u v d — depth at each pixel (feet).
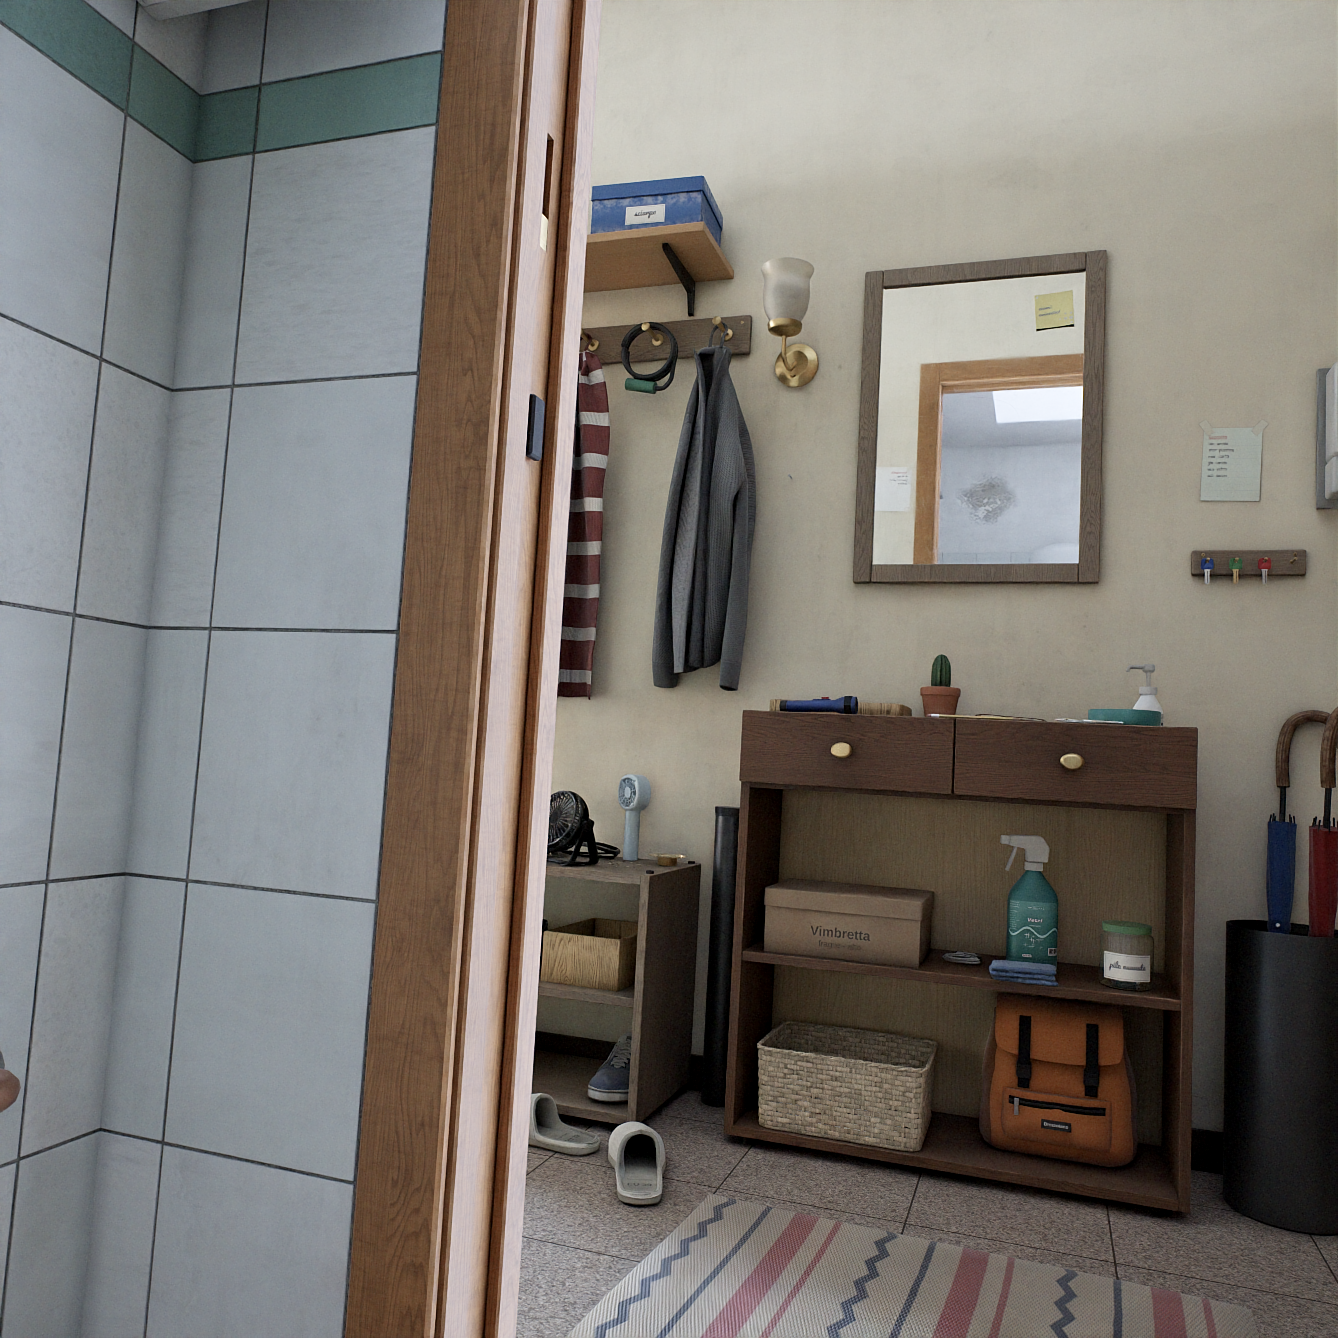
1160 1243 5.613
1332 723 5.912
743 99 8.448
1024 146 7.709
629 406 8.504
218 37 3.052
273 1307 2.599
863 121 8.114
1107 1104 6.277
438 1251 2.484
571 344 3.004
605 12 8.925
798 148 8.261
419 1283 2.469
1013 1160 6.356
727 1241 5.316
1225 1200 6.202
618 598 8.374
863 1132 6.483
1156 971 6.857
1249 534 6.997
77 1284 2.760
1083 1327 4.671
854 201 8.076
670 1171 6.222
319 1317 2.557
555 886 8.307
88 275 2.714
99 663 2.776
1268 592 6.928
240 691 2.807
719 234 8.250
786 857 7.684
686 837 8.010
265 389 2.877
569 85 3.023
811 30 8.321
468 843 2.567
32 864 2.606
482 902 2.605
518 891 2.833
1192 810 6.049
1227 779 6.899
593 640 8.158
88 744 2.750
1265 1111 5.982
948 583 7.580
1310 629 6.831
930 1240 5.496
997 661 7.422
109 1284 2.757
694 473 7.790
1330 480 6.705
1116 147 7.504
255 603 2.818
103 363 2.765
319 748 2.712
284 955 2.686
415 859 2.579
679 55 8.666
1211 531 7.071
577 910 8.230
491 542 2.642
